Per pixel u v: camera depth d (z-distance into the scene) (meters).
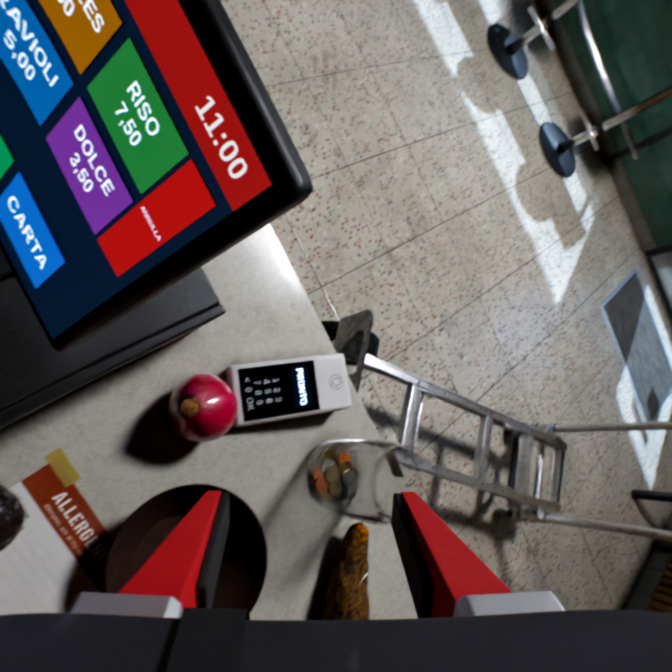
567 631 0.052
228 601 0.547
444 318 2.197
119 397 0.545
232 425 0.609
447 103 2.455
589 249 2.973
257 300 0.654
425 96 2.372
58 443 0.505
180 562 0.087
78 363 0.438
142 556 0.528
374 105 2.174
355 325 1.450
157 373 0.571
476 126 2.553
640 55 2.905
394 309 2.048
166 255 0.274
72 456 0.510
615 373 2.914
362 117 2.122
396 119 2.234
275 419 0.611
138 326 0.471
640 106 2.509
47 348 0.426
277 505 0.624
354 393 0.715
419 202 2.227
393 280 2.070
